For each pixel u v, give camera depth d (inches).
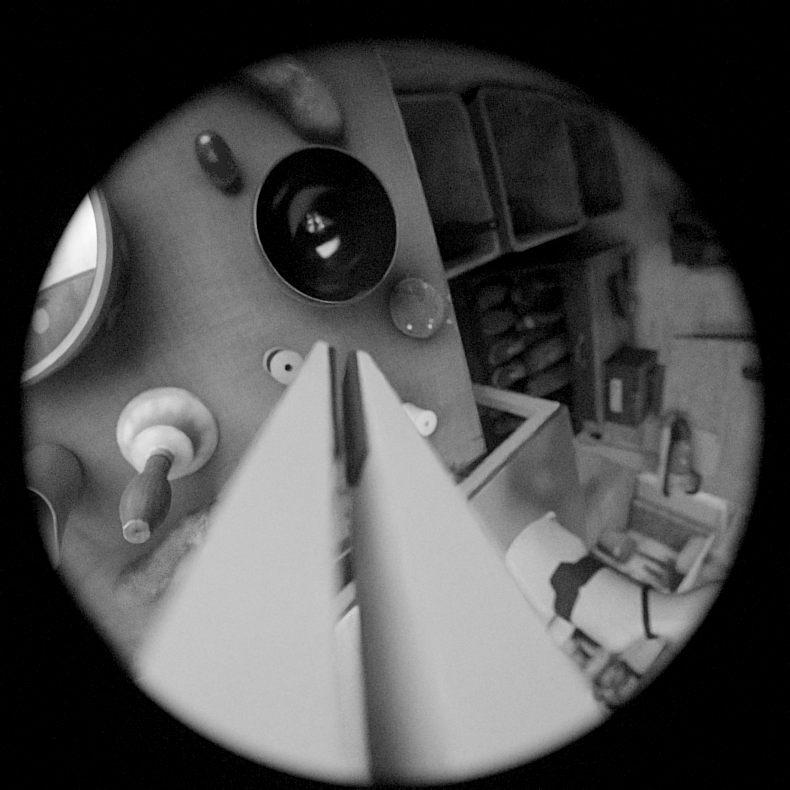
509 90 24.69
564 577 19.68
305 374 2.26
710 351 39.15
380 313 13.66
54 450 8.34
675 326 42.03
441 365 15.94
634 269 41.03
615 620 16.58
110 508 10.15
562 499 25.24
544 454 22.31
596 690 79.46
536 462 22.03
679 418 47.36
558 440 22.82
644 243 40.30
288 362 10.59
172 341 10.13
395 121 11.91
